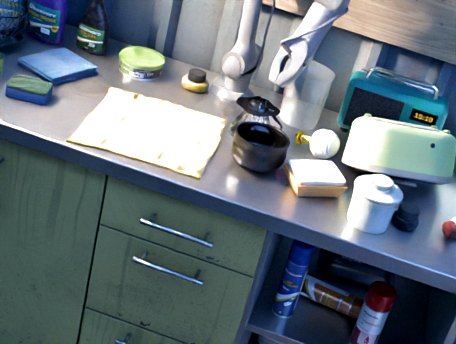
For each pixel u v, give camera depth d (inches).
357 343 81.43
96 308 81.90
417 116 84.58
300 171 76.54
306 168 76.74
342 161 79.68
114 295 80.67
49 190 77.04
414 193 80.31
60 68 83.06
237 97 87.52
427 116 84.33
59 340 84.89
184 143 77.76
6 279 82.98
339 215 73.78
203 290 77.93
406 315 88.27
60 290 81.97
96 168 73.35
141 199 75.12
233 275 76.40
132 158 73.58
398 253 70.88
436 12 84.31
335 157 82.71
